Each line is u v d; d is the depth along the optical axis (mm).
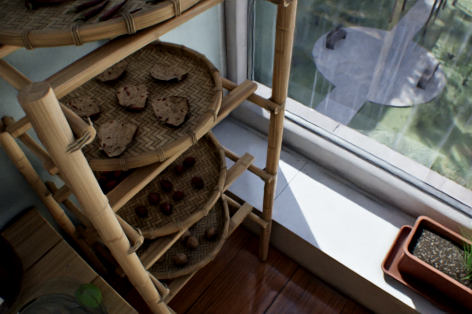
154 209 759
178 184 802
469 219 1008
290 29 560
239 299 1147
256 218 1021
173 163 842
